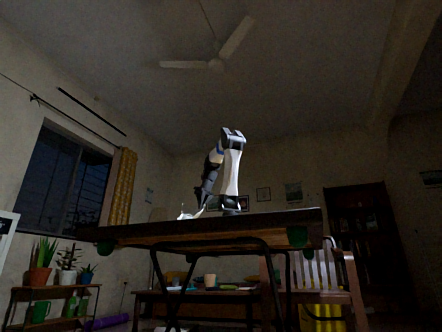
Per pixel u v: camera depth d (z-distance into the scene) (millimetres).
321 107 3806
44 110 2701
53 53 2838
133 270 3620
